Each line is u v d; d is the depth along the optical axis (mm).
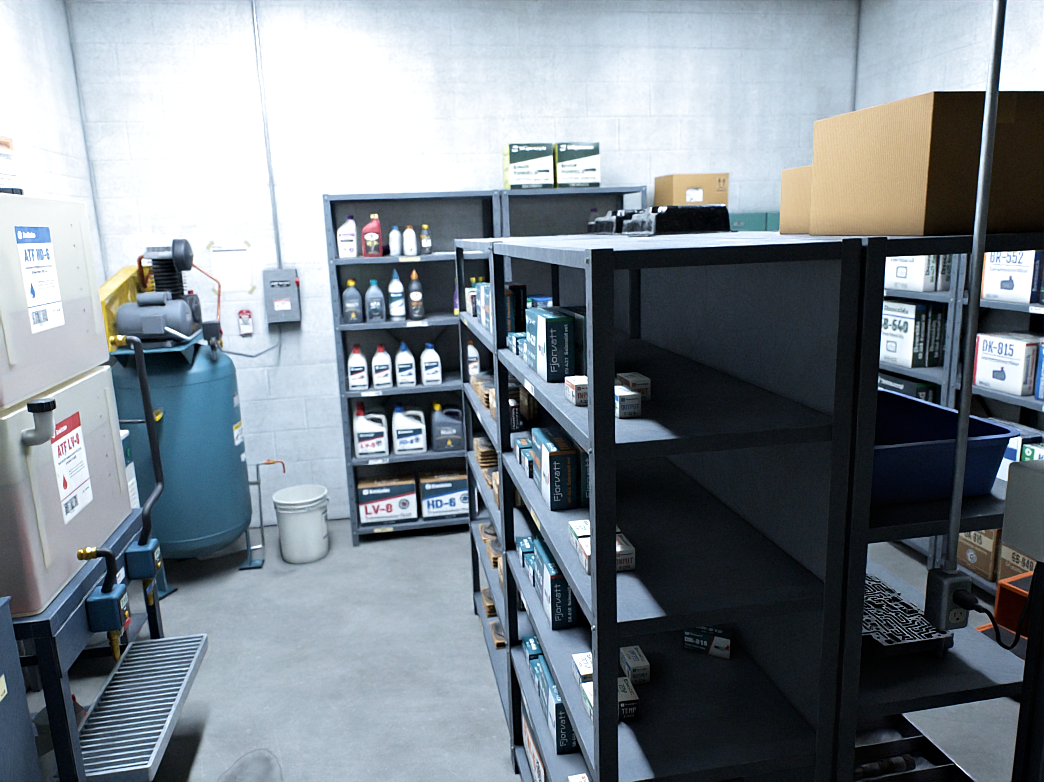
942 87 4179
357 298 4188
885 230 1415
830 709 1419
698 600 1368
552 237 2881
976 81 3943
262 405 4640
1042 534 1236
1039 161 1333
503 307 2255
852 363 1283
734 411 1415
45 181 3640
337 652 3317
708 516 1756
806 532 1474
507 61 4503
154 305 3575
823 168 1594
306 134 4382
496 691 2997
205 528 3861
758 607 1349
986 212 1234
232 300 4488
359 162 4464
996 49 1182
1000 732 2657
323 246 4521
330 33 4300
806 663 1509
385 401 4773
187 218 4355
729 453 1787
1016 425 3491
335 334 4173
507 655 2508
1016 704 2805
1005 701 2824
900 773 1723
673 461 2151
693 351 1954
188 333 3641
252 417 4643
